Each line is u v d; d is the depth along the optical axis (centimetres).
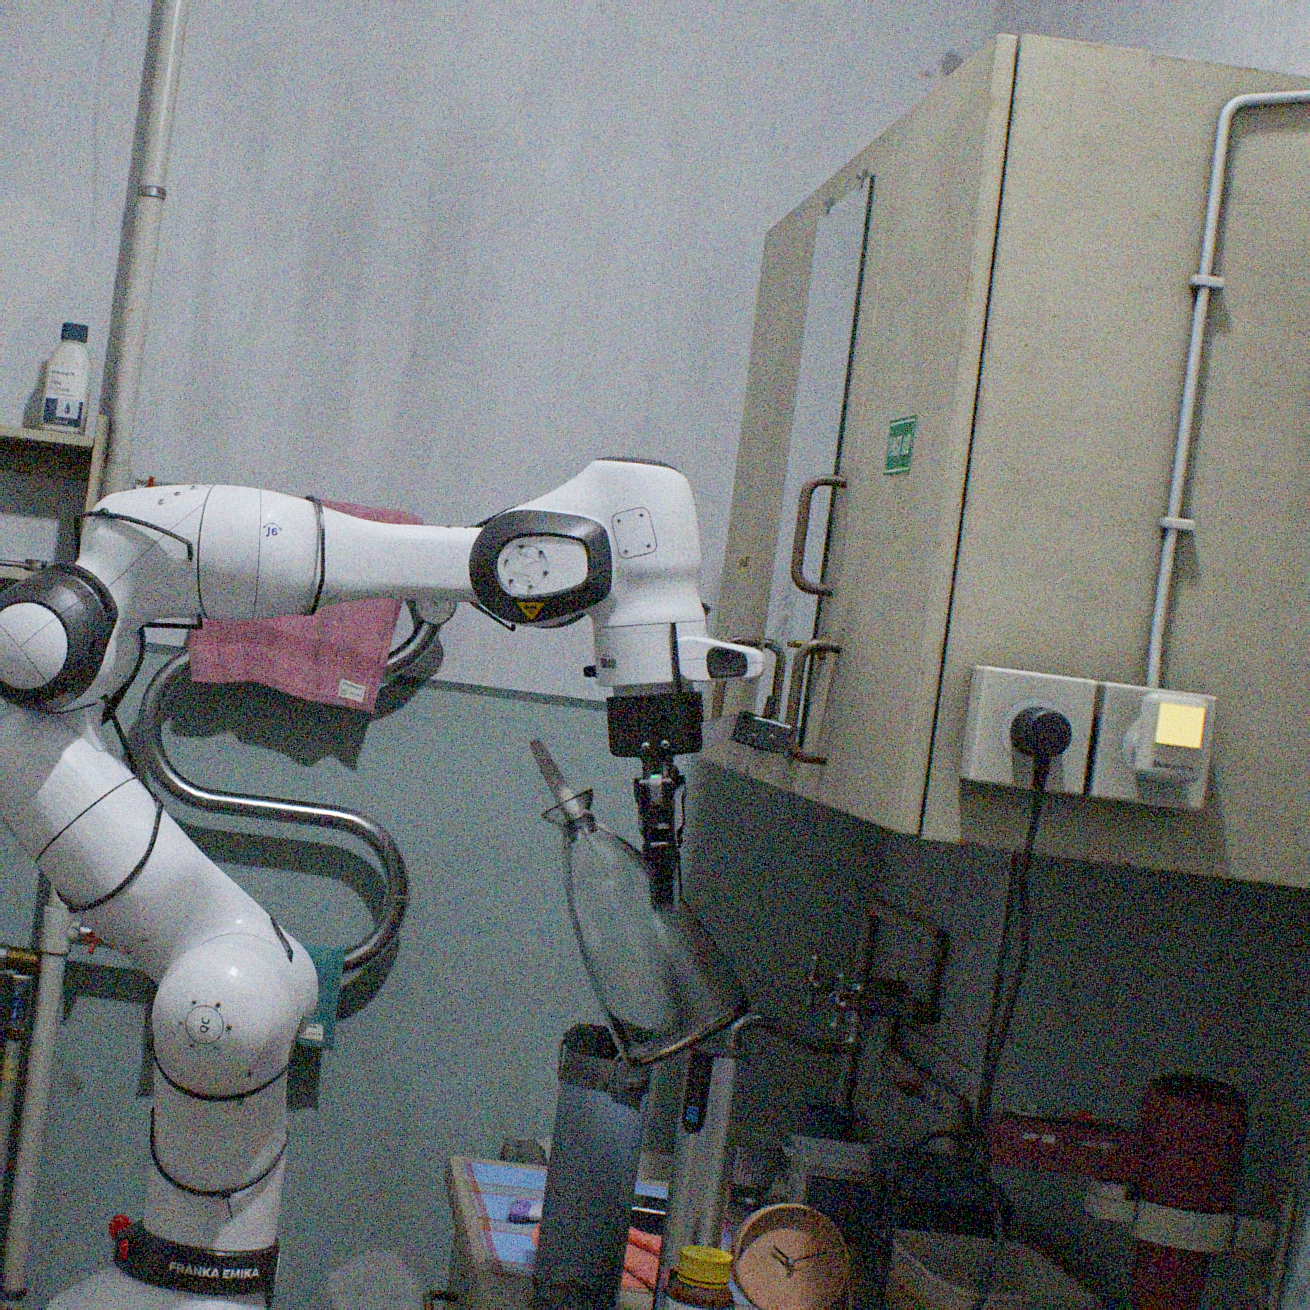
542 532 176.1
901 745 169.3
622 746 177.9
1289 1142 177.6
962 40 310.7
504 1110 315.3
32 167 315.5
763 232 312.2
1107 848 166.5
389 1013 315.6
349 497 314.7
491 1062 315.2
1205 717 159.1
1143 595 166.1
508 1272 212.6
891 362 187.6
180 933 189.1
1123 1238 209.5
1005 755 163.3
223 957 177.8
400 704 314.9
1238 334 165.5
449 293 313.8
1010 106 166.8
